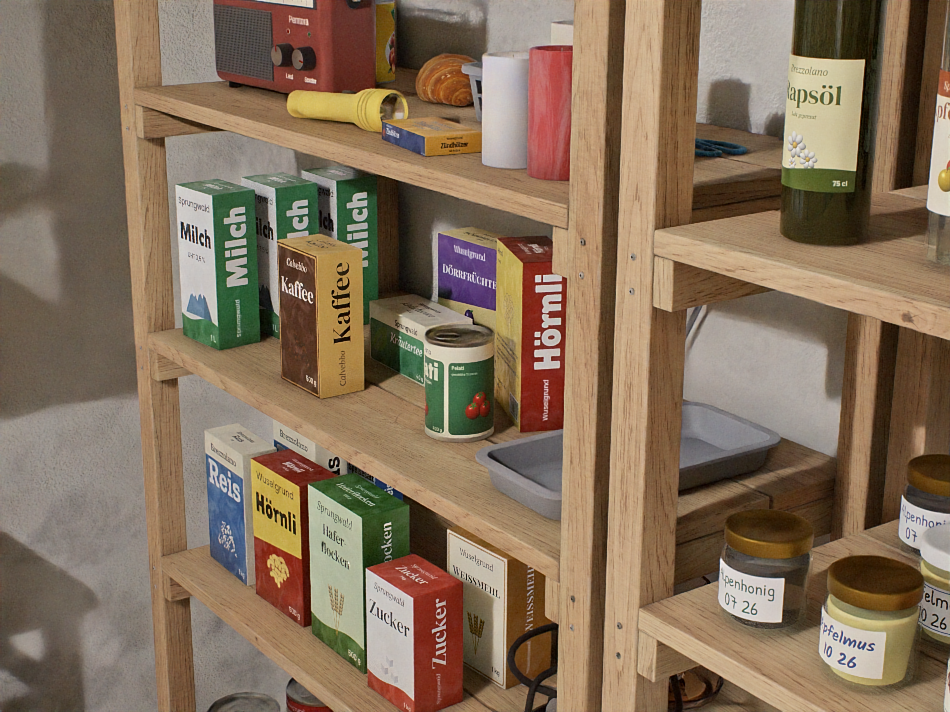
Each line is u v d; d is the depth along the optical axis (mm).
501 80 1411
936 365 1449
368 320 2086
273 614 1975
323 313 1764
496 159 1435
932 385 1453
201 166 2563
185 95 1885
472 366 1635
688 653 1248
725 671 1215
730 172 1422
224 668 2836
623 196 1218
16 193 2392
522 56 1449
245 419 2737
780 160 1482
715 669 1224
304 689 2241
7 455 2496
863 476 1536
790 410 1681
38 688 2626
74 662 2654
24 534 2547
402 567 1760
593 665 1370
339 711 1774
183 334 2036
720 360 1751
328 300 1764
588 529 1329
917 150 1415
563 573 1370
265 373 1884
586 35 1221
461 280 1927
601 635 1366
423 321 1833
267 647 1904
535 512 1481
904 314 1010
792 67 1128
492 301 1885
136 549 2677
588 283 1272
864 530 1551
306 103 1689
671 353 1242
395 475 1580
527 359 1664
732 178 1395
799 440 1675
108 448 2598
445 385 1642
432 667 1728
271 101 1840
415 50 2149
